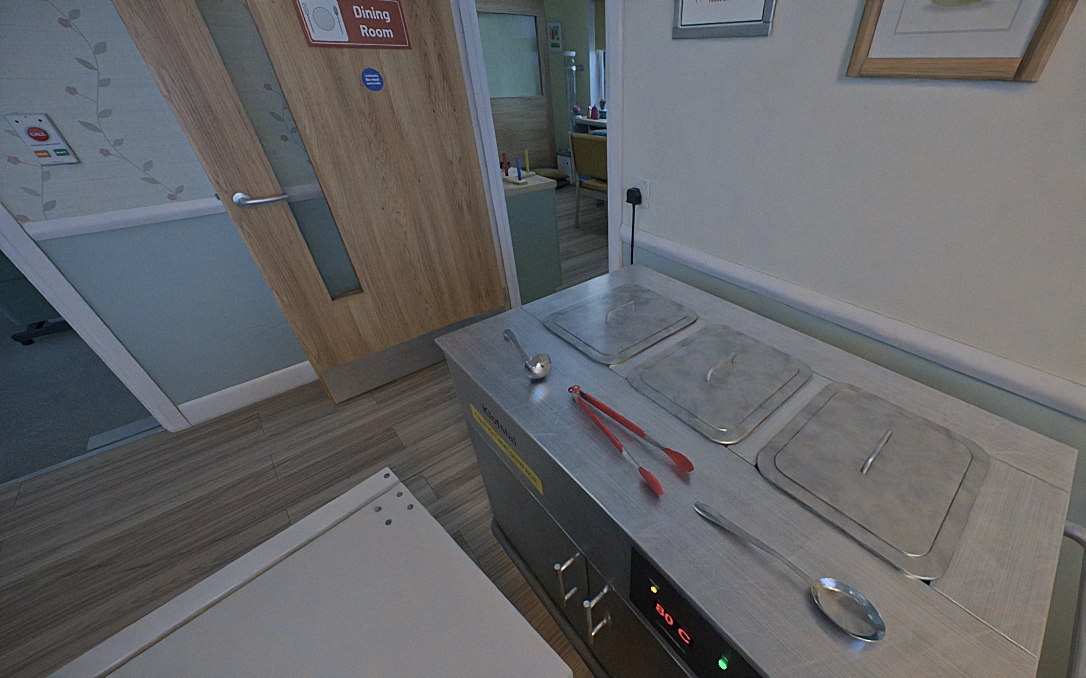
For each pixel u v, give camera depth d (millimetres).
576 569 853
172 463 1748
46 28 1261
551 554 963
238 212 1501
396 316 2060
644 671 782
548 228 2660
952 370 868
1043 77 623
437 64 1724
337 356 1950
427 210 1945
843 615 471
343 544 582
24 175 1345
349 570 552
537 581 1194
